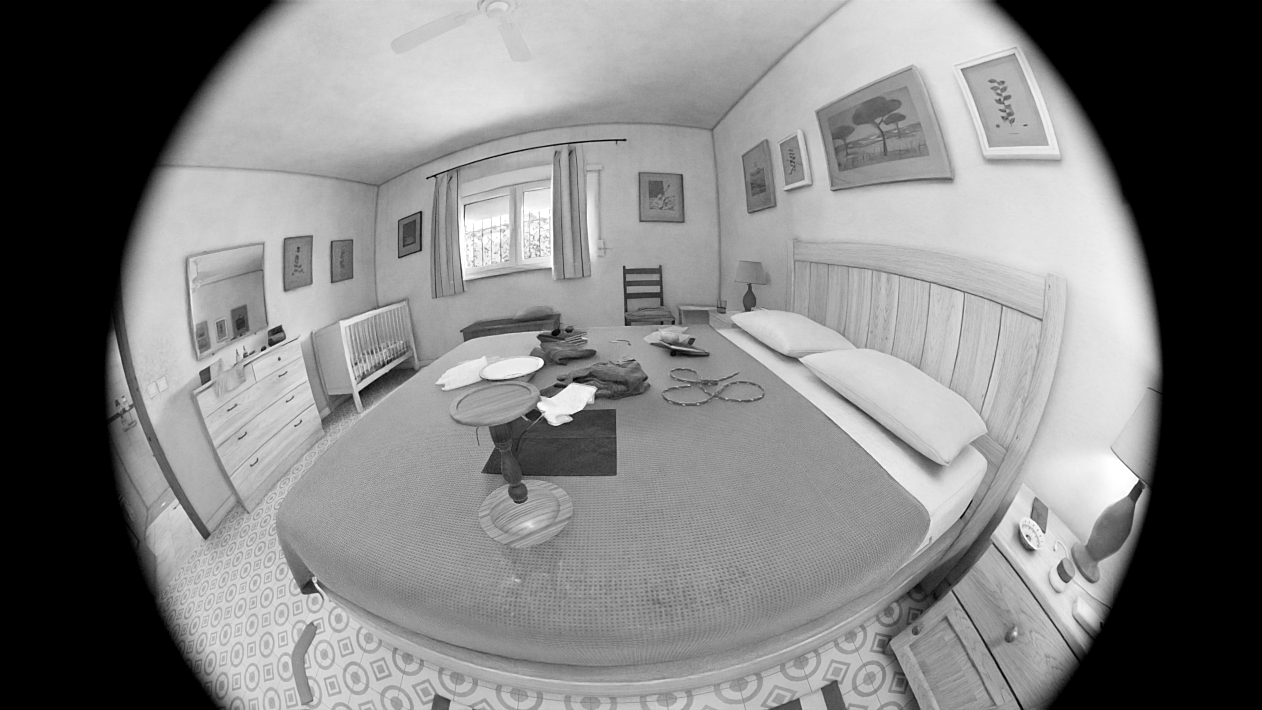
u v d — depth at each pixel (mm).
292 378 1107
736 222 2412
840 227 1107
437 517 379
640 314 2798
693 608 261
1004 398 304
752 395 797
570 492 470
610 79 1391
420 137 1525
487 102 1391
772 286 1988
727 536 369
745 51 838
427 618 223
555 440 615
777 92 1075
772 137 1403
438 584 255
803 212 1394
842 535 316
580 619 250
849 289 1114
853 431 591
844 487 418
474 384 919
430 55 505
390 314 2759
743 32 632
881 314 920
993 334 340
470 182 2390
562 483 491
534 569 316
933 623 213
